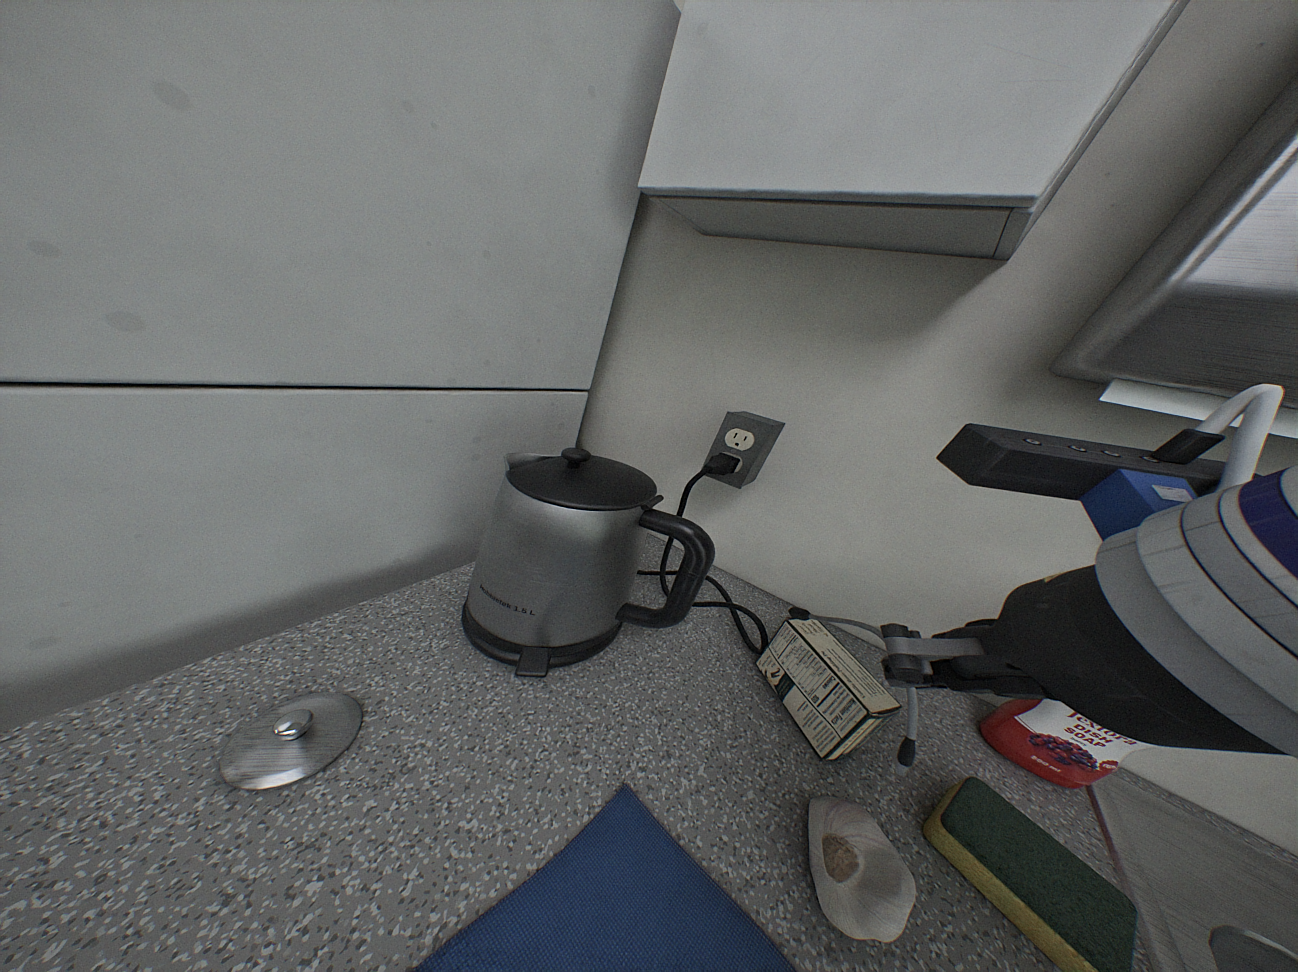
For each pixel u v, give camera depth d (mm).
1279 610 91
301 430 319
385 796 243
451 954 190
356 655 327
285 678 298
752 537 537
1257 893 295
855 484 448
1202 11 257
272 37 210
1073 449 165
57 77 175
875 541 453
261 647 317
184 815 217
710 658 405
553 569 300
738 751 317
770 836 266
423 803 244
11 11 162
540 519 285
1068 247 315
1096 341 255
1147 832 323
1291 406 229
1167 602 112
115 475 255
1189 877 296
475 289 361
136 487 266
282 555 362
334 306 292
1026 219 256
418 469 419
